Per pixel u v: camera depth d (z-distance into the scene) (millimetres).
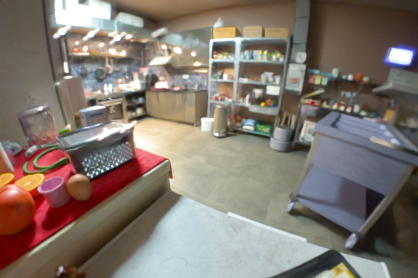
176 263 232
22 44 460
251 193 1578
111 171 343
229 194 1566
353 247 899
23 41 459
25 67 504
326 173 1578
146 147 2545
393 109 1922
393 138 806
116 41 3298
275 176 1861
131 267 217
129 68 3896
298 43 2185
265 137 3135
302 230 1119
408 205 1170
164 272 216
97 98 2850
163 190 423
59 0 1473
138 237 273
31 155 369
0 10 333
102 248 240
